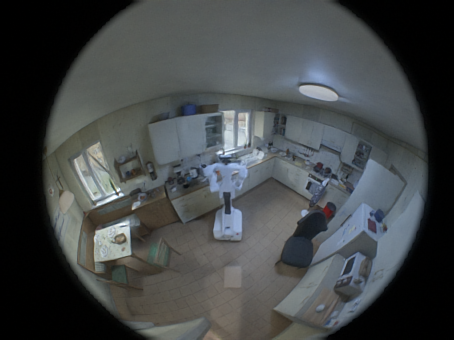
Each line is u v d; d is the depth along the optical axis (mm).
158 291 705
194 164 2356
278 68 487
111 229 903
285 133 3014
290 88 988
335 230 1295
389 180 434
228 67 548
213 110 1836
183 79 705
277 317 451
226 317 539
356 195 958
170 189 1774
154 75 429
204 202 2224
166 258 1095
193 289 957
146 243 1503
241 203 2798
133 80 354
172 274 1115
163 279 966
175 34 137
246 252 1683
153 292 639
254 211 2569
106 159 1048
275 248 1709
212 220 2321
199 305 696
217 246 1782
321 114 2177
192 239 1857
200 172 2332
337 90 494
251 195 3053
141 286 626
